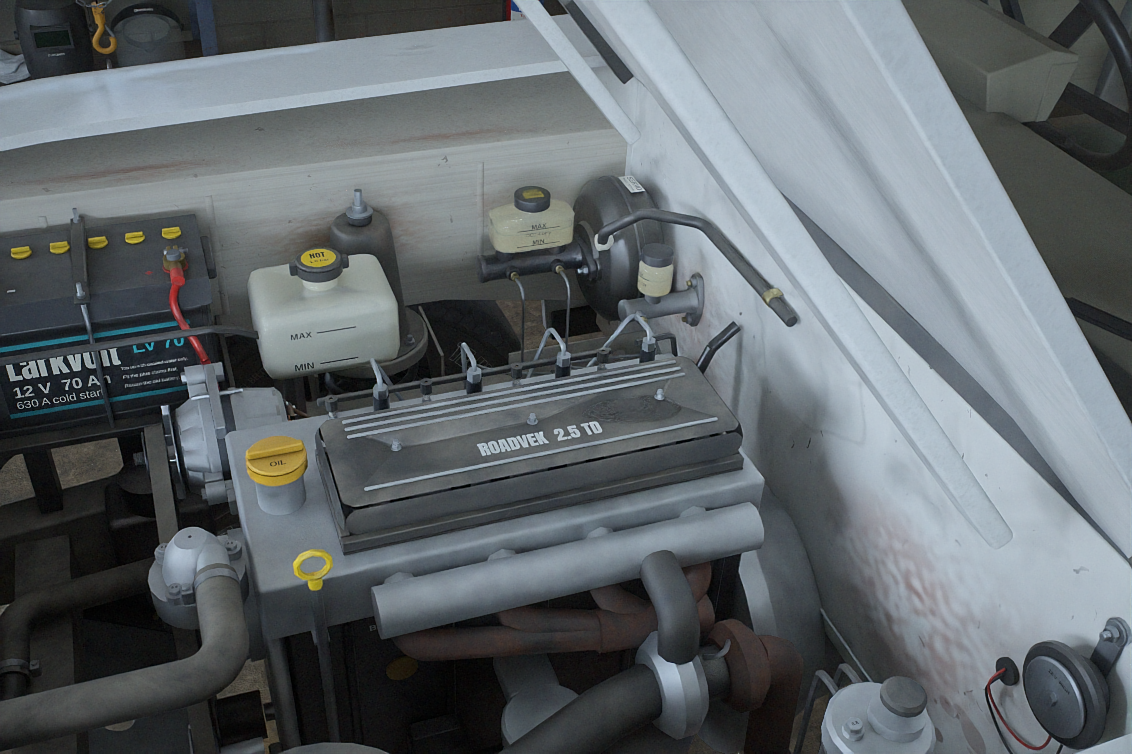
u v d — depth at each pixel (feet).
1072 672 3.222
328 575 3.765
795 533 4.842
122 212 5.248
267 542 3.860
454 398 4.206
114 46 11.167
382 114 5.900
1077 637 3.377
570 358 4.592
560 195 6.005
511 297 6.279
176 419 4.511
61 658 4.714
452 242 5.947
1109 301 3.745
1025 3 7.035
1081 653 3.372
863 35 1.278
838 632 4.667
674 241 5.618
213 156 5.447
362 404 5.579
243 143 5.570
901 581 4.226
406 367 5.685
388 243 5.441
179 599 3.712
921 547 4.065
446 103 6.043
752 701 4.025
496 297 6.245
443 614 3.773
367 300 4.864
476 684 4.422
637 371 4.379
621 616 4.076
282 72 5.567
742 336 5.104
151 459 4.416
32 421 4.938
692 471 4.169
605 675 4.674
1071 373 1.767
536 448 3.994
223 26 14.276
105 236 5.043
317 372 4.956
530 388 4.253
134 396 5.038
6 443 4.915
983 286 1.886
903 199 2.046
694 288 5.415
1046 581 3.465
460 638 3.913
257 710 4.552
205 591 3.576
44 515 5.252
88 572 5.445
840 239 4.147
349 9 14.682
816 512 4.743
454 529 3.933
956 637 3.957
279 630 3.819
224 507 5.176
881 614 4.398
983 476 3.667
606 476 4.030
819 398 4.561
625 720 3.890
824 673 3.356
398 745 4.478
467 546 3.903
